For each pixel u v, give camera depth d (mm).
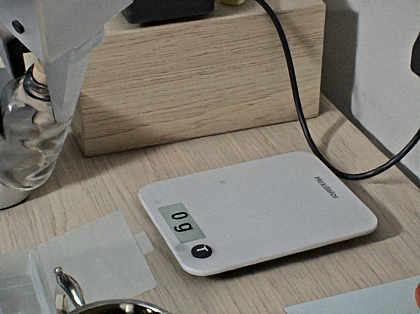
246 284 780
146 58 927
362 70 1022
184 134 986
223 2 966
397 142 975
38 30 347
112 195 899
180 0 905
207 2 916
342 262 805
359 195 897
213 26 935
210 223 826
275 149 974
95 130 947
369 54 1000
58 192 904
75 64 408
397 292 767
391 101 971
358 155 963
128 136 964
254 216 835
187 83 957
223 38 945
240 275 790
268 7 940
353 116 1063
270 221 828
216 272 771
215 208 847
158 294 769
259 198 861
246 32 951
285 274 791
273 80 991
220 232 814
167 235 810
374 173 891
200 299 763
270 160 920
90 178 926
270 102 1003
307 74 1002
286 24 962
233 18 938
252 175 896
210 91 971
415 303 755
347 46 1047
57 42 360
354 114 1060
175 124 976
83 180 923
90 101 929
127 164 949
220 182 885
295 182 884
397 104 960
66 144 985
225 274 792
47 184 917
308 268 798
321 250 820
